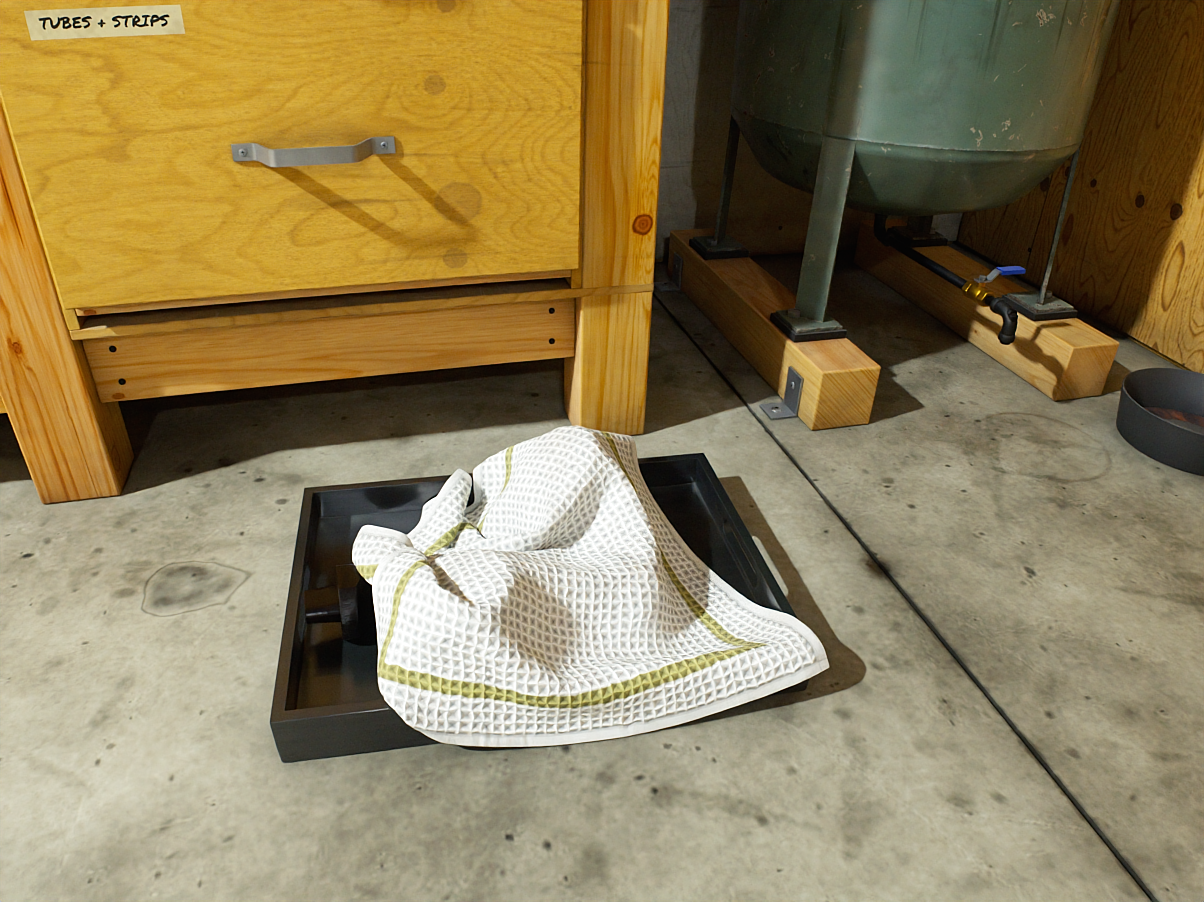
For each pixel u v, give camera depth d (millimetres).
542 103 853
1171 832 632
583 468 828
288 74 779
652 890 592
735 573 867
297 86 787
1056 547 937
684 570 856
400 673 668
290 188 833
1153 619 839
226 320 902
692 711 711
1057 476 1061
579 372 1052
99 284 831
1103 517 988
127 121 763
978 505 1003
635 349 1051
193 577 860
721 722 722
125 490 987
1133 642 810
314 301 939
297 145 814
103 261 821
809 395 1132
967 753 697
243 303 931
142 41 734
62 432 918
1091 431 1161
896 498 1012
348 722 662
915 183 1088
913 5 965
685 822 639
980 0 947
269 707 722
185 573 864
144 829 618
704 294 1453
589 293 996
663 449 1093
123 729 695
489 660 659
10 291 829
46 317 851
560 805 649
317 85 791
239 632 796
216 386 963
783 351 1191
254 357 957
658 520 895
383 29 780
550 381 1245
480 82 827
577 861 610
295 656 722
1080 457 1102
